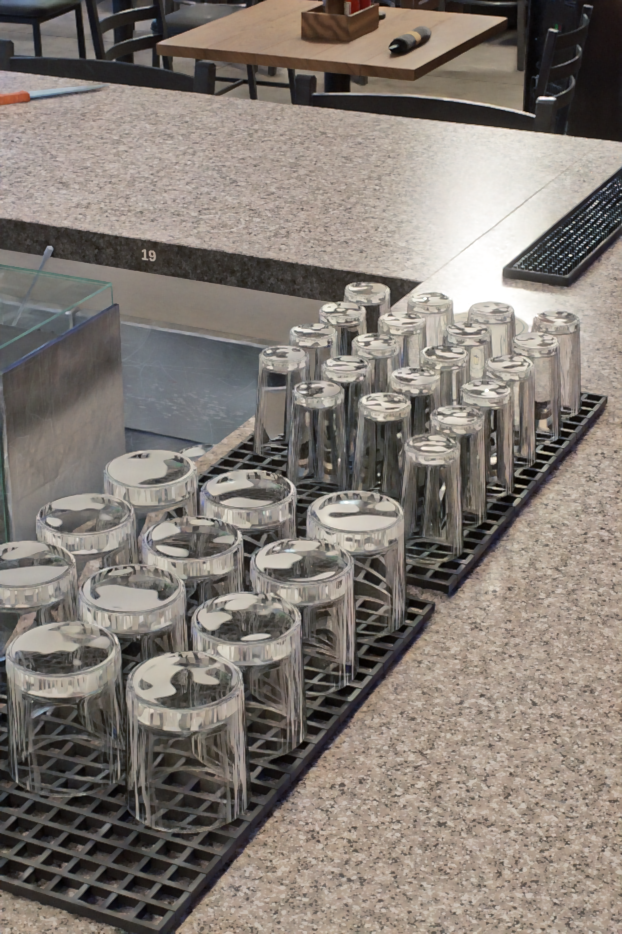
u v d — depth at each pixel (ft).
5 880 3.614
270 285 7.399
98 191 8.206
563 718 4.234
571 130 18.743
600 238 7.493
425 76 26.115
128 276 8.087
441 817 3.878
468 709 4.267
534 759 4.079
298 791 3.963
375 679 4.353
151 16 18.162
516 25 28.957
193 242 7.526
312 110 9.613
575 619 4.659
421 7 26.882
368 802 3.927
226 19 17.260
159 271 7.606
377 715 4.242
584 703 4.293
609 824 3.857
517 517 5.195
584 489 5.367
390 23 17.112
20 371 5.285
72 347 5.527
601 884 3.672
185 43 16.246
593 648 4.526
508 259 7.336
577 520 5.179
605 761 4.073
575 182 8.370
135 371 8.154
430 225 7.754
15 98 9.710
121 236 7.621
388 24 17.068
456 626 4.624
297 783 3.990
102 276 8.148
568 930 3.541
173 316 8.066
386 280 7.160
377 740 4.147
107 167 8.575
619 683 4.376
